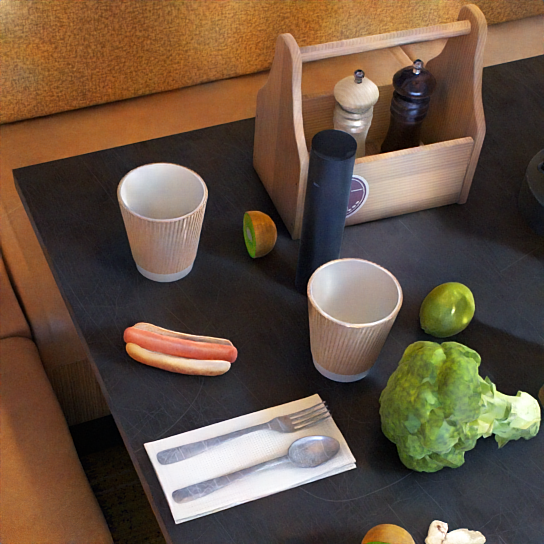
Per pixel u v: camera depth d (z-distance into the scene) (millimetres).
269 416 1124
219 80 1983
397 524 1056
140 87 1896
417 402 1011
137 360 1144
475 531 1058
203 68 1919
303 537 1040
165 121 1900
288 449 1086
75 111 1899
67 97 1848
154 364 1137
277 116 1234
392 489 1082
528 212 1330
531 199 1316
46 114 1866
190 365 1129
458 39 1251
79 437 1922
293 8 1892
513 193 1378
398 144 1331
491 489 1090
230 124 1425
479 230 1330
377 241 1305
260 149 1326
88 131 1869
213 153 1386
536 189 1314
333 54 1176
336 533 1045
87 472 1952
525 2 2123
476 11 1206
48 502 1397
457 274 1279
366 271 1130
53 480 1418
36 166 1347
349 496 1073
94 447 1966
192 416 1121
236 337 1193
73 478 1425
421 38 1203
